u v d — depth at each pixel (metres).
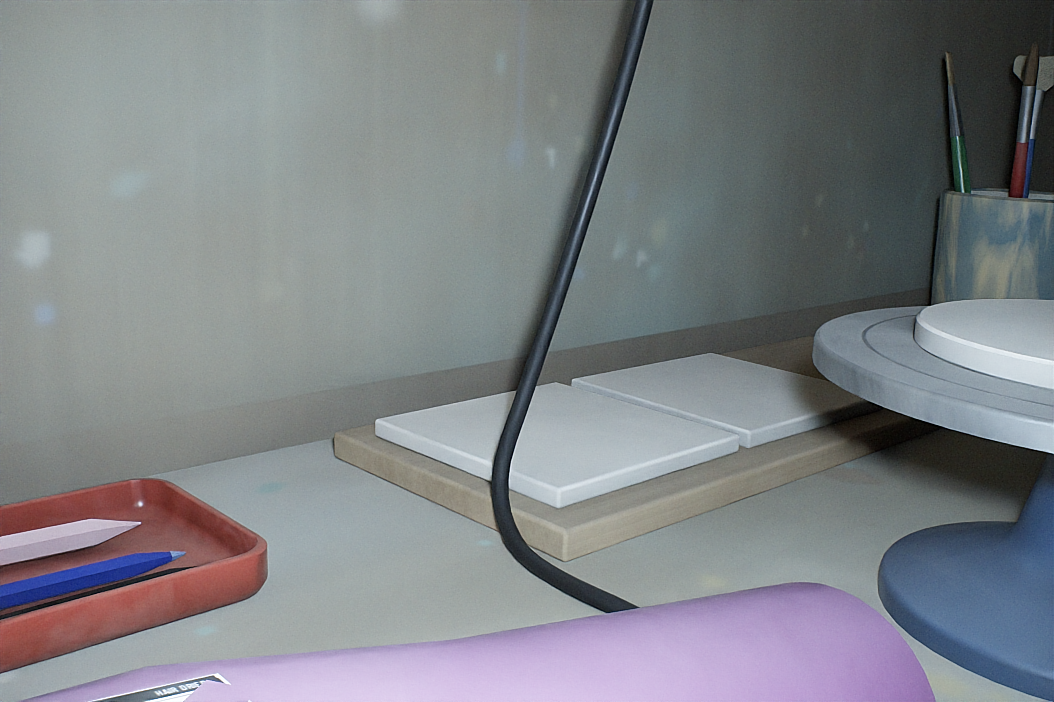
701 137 0.641
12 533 0.359
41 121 0.389
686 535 0.398
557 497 0.383
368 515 0.404
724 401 0.506
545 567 0.352
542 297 0.577
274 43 0.445
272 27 0.443
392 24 0.482
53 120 0.392
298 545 0.375
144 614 0.307
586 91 0.570
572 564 0.369
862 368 0.302
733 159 0.666
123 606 0.302
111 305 0.419
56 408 0.412
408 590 0.344
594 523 0.376
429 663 0.152
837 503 0.437
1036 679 0.294
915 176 0.822
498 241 0.548
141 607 0.306
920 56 0.794
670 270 0.645
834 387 0.540
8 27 0.376
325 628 0.317
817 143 0.725
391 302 0.510
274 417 0.479
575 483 0.389
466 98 0.517
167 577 0.310
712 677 0.176
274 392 0.476
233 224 0.448
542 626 0.182
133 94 0.410
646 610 0.198
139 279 0.425
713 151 0.651
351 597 0.338
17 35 0.378
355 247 0.491
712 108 0.643
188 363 0.446
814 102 0.713
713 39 0.632
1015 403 0.271
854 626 0.211
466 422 0.457
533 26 0.537
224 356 0.456
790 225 0.721
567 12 0.551
